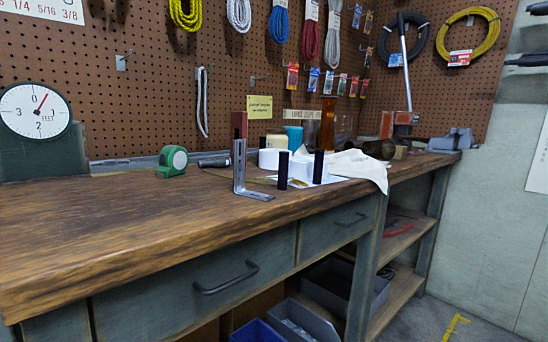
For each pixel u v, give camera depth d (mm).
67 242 331
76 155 610
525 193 1296
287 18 1097
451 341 1331
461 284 1542
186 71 941
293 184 636
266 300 1162
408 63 1558
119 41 787
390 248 1148
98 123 794
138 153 889
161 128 923
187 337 904
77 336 331
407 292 1458
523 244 1326
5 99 511
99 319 350
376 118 1734
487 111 1336
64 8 689
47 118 559
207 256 450
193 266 434
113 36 774
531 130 1251
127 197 500
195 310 456
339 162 839
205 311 472
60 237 343
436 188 1485
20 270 273
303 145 974
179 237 365
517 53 1249
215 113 1055
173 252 364
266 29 1138
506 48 1256
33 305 268
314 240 669
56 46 695
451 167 1463
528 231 1307
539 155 1239
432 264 1638
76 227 372
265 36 1142
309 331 1139
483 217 1426
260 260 545
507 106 1299
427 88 1507
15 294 256
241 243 498
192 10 830
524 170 1287
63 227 370
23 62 660
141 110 867
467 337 1360
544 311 1305
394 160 1052
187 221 408
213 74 1014
